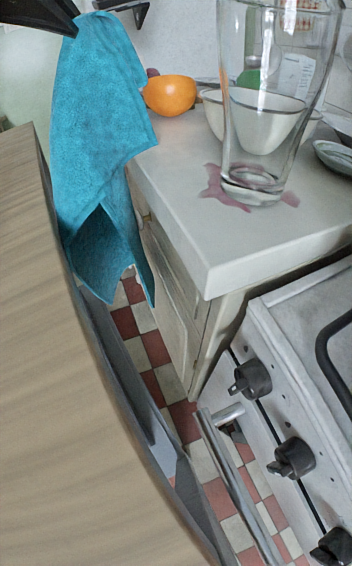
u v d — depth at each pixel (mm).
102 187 196
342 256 241
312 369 148
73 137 169
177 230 189
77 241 287
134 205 516
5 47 932
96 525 62
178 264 297
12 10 79
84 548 54
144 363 950
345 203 203
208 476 664
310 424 138
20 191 223
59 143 169
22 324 123
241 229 174
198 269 170
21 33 905
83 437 88
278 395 178
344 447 106
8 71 1094
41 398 98
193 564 51
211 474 669
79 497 70
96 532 60
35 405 95
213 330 249
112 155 204
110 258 425
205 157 256
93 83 156
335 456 108
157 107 343
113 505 69
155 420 680
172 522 64
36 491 69
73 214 198
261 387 180
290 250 172
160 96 320
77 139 171
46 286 140
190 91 322
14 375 104
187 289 293
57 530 58
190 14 478
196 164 244
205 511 152
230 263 154
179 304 383
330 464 117
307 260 202
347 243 217
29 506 63
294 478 133
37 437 85
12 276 147
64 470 77
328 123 293
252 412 228
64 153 173
